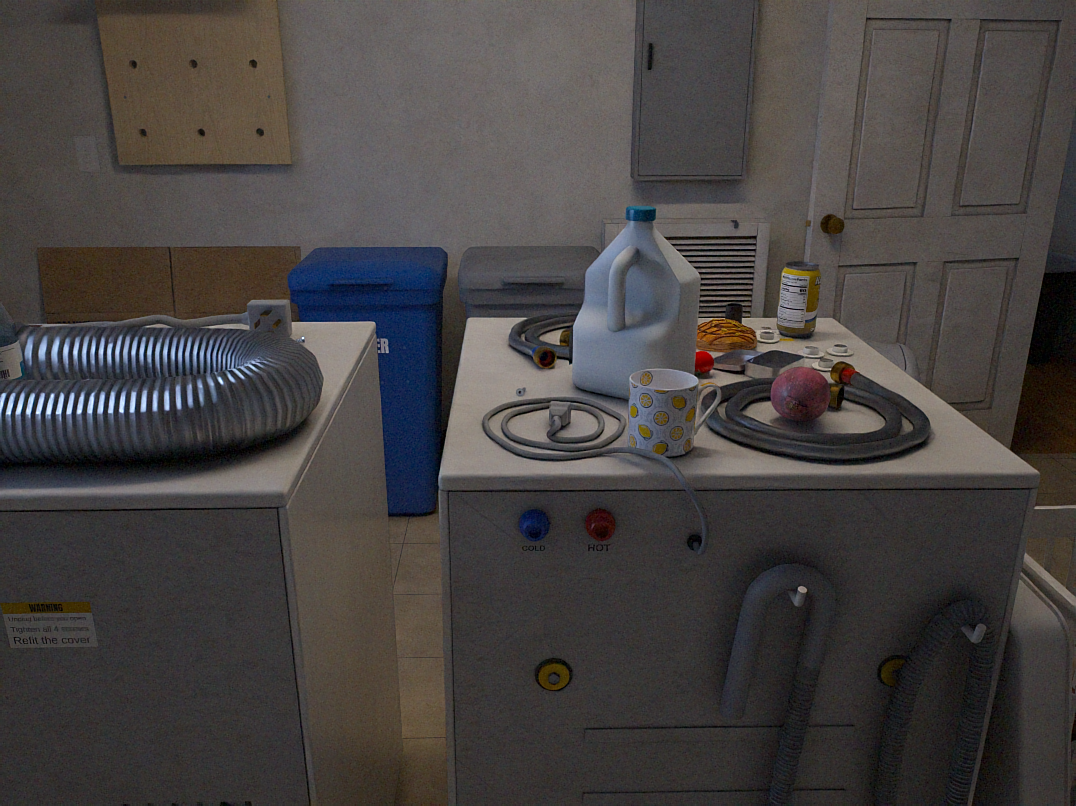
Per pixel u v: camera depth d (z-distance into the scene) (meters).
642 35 2.898
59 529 1.012
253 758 1.127
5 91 2.996
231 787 1.141
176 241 3.179
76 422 1.021
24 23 2.927
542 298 2.781
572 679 1.125
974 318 3.253
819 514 1.058
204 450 1.066
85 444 1.029
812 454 1.068
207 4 2.883
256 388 1.078
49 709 1.094
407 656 2.372
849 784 1.192
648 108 2.974
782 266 3.268
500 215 3.179
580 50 3.001
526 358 1.457
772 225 3.217
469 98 3.043
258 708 1.101
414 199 3.152
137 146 3.025
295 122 3.054
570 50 3.000
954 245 3.135
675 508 1.051
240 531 1.019
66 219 3.143
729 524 1.059
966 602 1.072
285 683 1.090
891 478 1.043
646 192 3.165
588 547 1.064
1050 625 1.102
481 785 1.176
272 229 3.174
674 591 1.087
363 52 2.985
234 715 1.104
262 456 1.091
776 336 1.593
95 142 3.055
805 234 3.231
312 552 1.134
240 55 2.937
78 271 3.186
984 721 1.164
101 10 2.880
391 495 3.060
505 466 1.050
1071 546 2.915
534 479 1.032
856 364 1.441
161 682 1.085
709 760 1.172
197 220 3.156
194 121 3.003
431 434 2.982
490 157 3.111
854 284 3.113
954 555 1.081
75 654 1.068
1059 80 3.005
